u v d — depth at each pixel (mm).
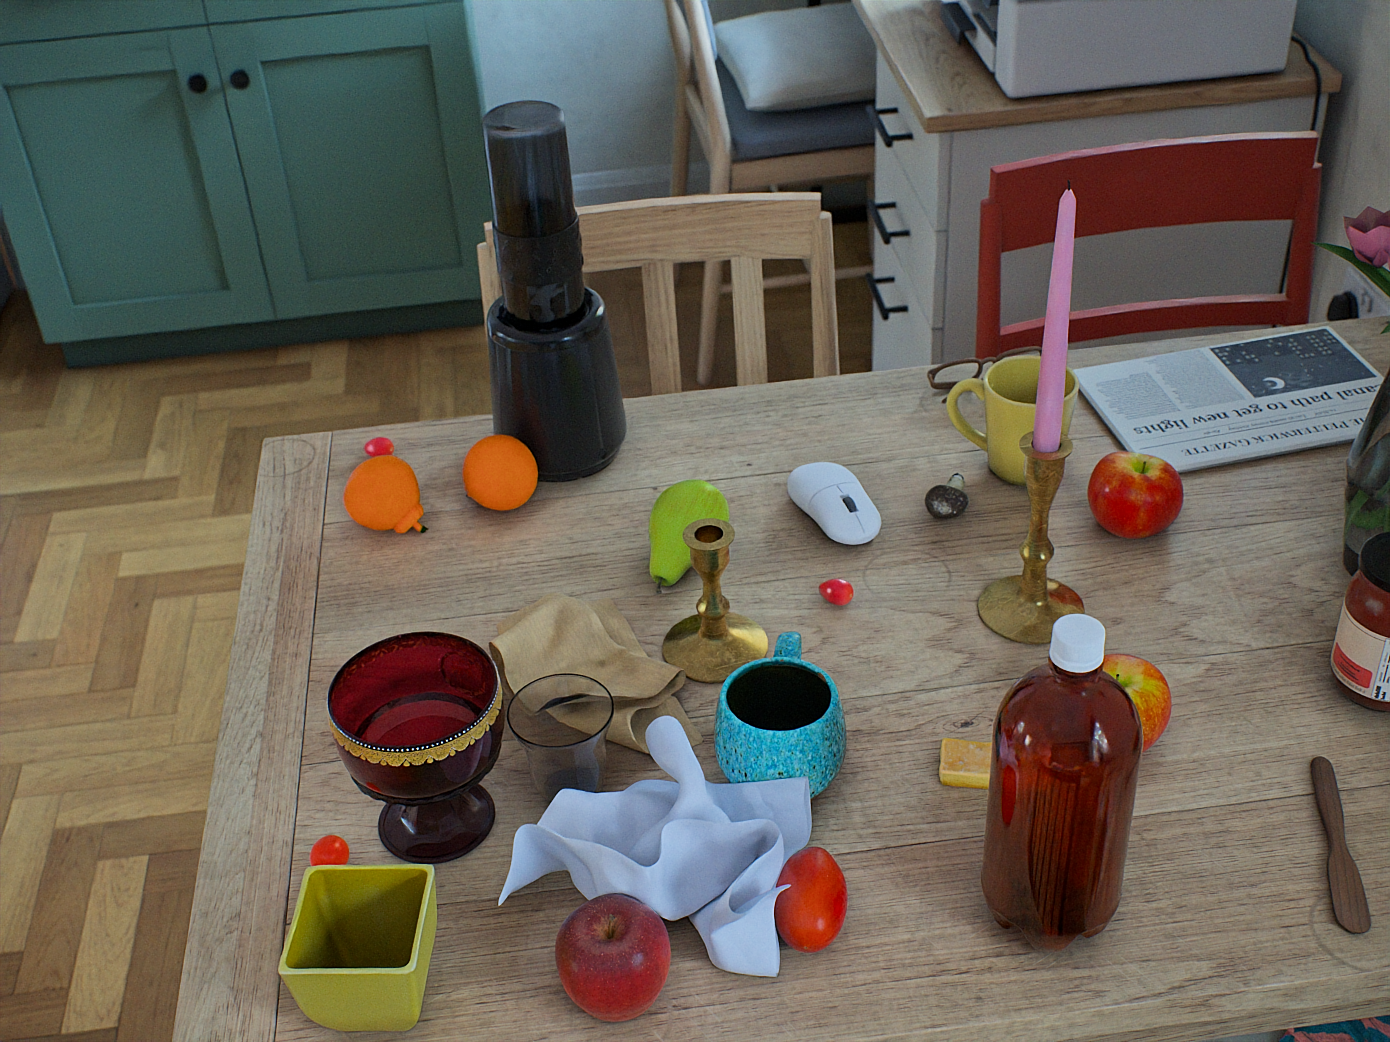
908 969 1136
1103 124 2307
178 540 2835
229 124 2989
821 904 1129
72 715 2500
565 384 1544
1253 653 1367
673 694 1366
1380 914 1151
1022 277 2437
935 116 2261
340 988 1062
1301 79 2291
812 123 2875
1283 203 1901
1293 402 1635
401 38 2933
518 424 1575
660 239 1863
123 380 3261
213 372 3267
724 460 1626
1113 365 1706
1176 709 1320
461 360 3252
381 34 2925
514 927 1183
